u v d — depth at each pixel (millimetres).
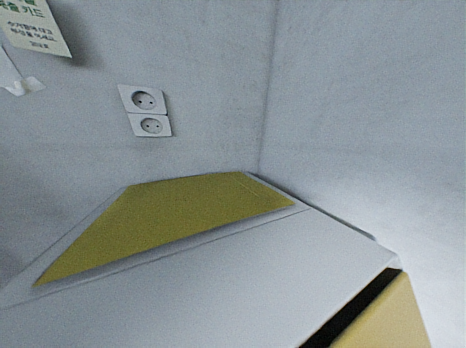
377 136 151
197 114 275
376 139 152
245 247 118
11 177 210
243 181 275
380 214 161
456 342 125
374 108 149
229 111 299
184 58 226
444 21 104
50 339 65
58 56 175
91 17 171
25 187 222
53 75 180
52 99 190
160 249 116
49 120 198
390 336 82
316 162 228
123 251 107
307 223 151
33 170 216
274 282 90
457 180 110
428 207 127
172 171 311
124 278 92
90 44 180
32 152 206
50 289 86
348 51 162
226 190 222
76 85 192
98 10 171
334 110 187
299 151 257
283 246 119
